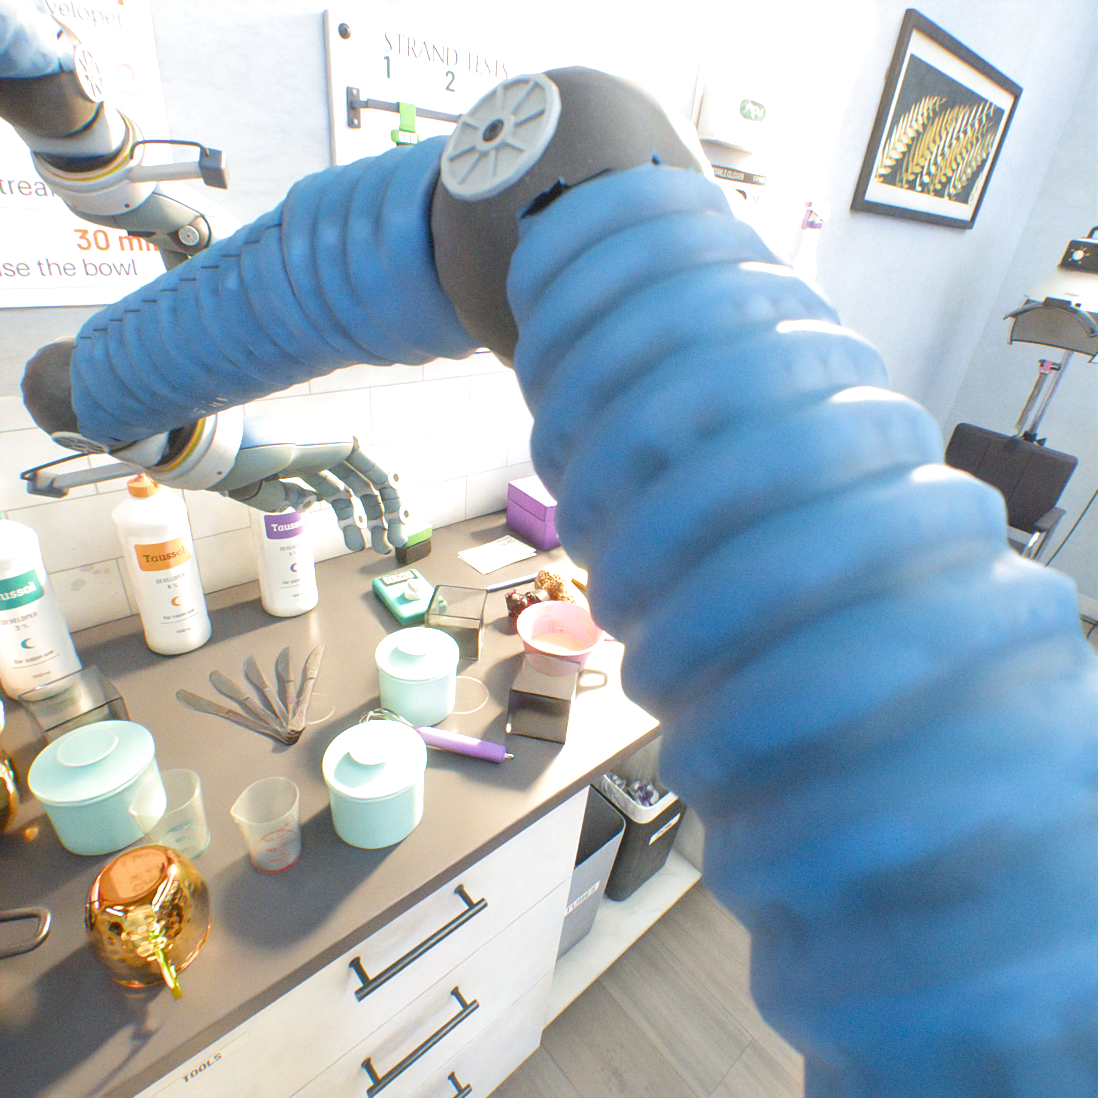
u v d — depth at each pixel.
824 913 0.110
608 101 0.196
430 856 0.669
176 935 0.523
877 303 2.202
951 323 2.790
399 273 0.254
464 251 0.213
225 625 0.954
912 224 2.123
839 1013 0.103
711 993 1.440
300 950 0.575
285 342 0.318
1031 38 2.131
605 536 0.154
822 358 0.147
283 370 0.340
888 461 0.134
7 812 0.620
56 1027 0.503
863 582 0.119
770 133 1.364
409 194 0.240
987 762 0.098
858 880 0.105
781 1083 1.301
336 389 1.011
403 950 0.708
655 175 0.179
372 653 0.936
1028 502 2.671
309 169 0.856
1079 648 0.117
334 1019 0.674
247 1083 0.618
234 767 0.738
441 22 0.885
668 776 0.143
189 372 0.354
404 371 1.078
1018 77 2.191
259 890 0.618
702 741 0.126
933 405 3.116
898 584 0.118
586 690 0.917
